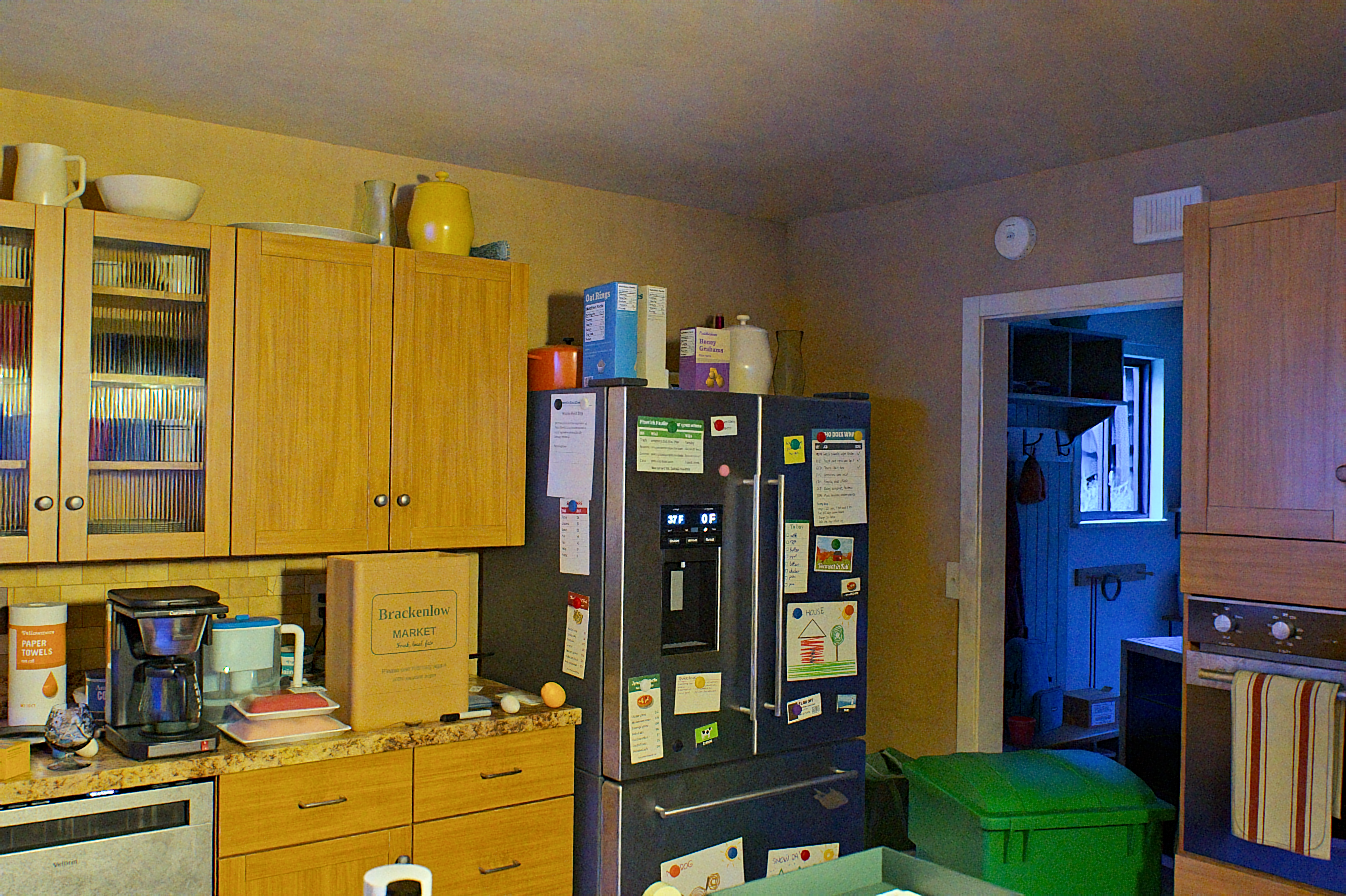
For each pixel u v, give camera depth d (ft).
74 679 9.760
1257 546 7.980
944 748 12.595
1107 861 9.247
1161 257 10.752
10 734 8.800
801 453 11.299
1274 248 7.943
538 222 12.507
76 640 9.807
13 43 8.425
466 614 9.870
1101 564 18.692
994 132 10.433
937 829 9.925
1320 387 7.694
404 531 10.358
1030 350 17.043
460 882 9.705
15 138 9.540
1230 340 8.175
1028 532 17.438
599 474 10.339
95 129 9.905
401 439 10.339
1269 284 7.967
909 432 13.054
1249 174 10.120
